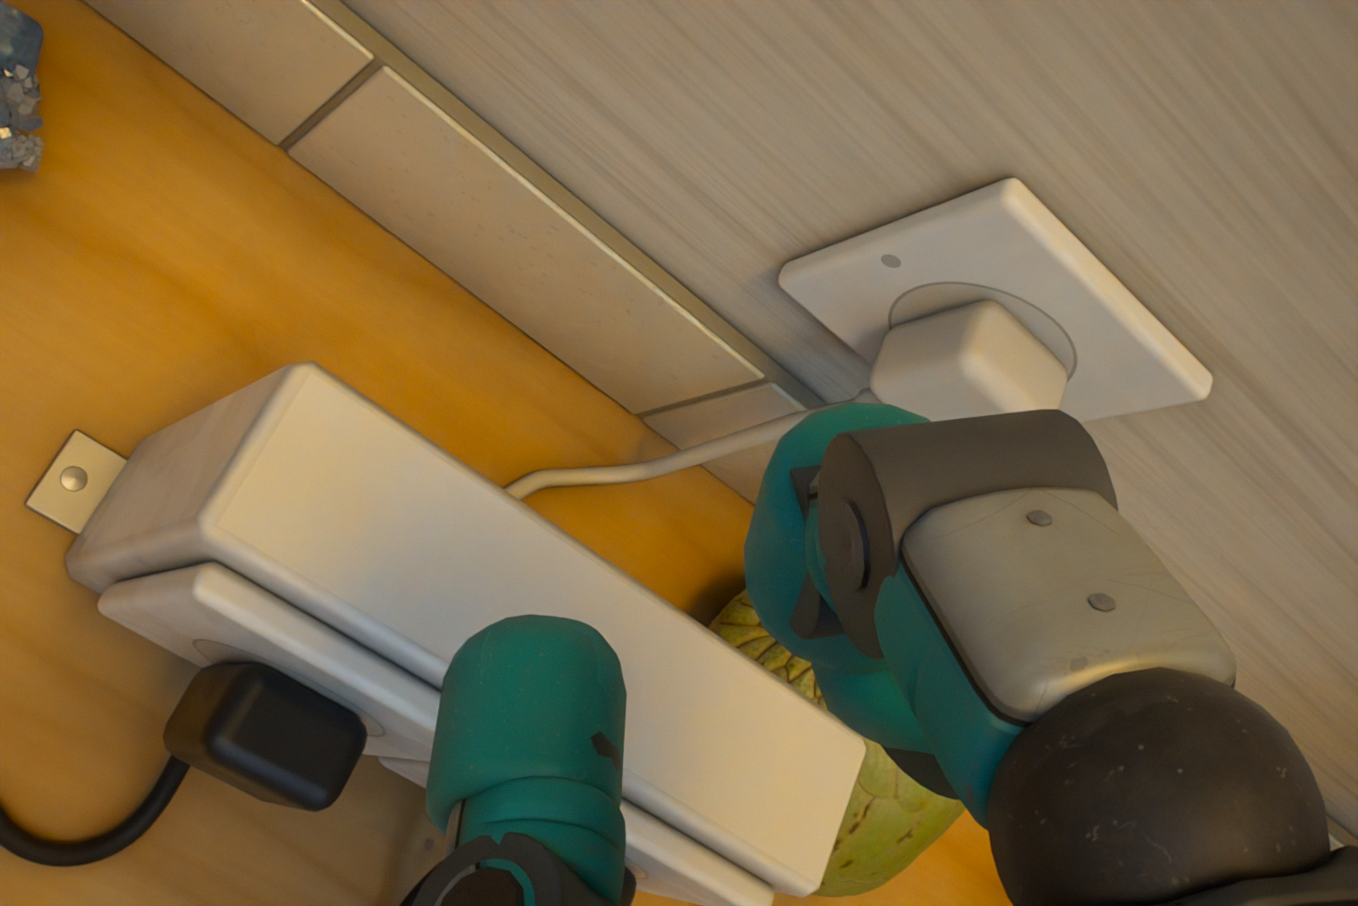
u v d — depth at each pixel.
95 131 0.394
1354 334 0.318
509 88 0.364
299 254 0.425
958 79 0.298
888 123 0.318
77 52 0.394
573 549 0.322
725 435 0.472
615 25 0.326
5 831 0.351
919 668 0.120
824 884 0.438
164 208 0.403
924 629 0.120
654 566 0.486
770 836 0.344
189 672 0.389
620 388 0.473
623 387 0.471
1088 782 0.100
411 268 0.446
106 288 0.390
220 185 0.413
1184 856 0.096
